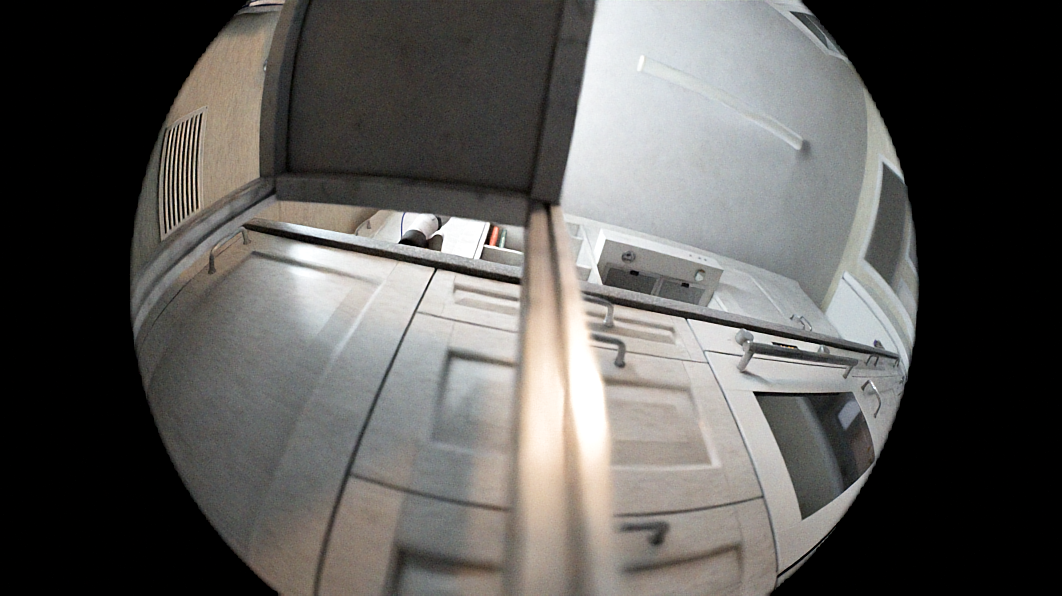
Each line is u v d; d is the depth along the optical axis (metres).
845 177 1.762
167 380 0.247
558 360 0.204
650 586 0.231
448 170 0.458
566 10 0.320
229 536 0.139
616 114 1.780
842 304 1.551
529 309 0.231
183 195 0.395
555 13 0.351
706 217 2.041
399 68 0.388
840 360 0.565
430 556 0.237
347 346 0.436
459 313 0.558
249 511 0.196
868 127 1.439
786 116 1.646
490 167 0.456
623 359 0.523
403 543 0.240
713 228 2.073
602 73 1.670
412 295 0.570
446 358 0.469
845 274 1.550
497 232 1.639
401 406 0.380
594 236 1.778
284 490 0.238
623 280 1.513
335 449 0.304
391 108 0.415
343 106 0.410
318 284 0.534
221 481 0.199
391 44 0.370
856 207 1.862
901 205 1.680
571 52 0.347
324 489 0.260
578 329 0.220
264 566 0.139
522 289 0.302
